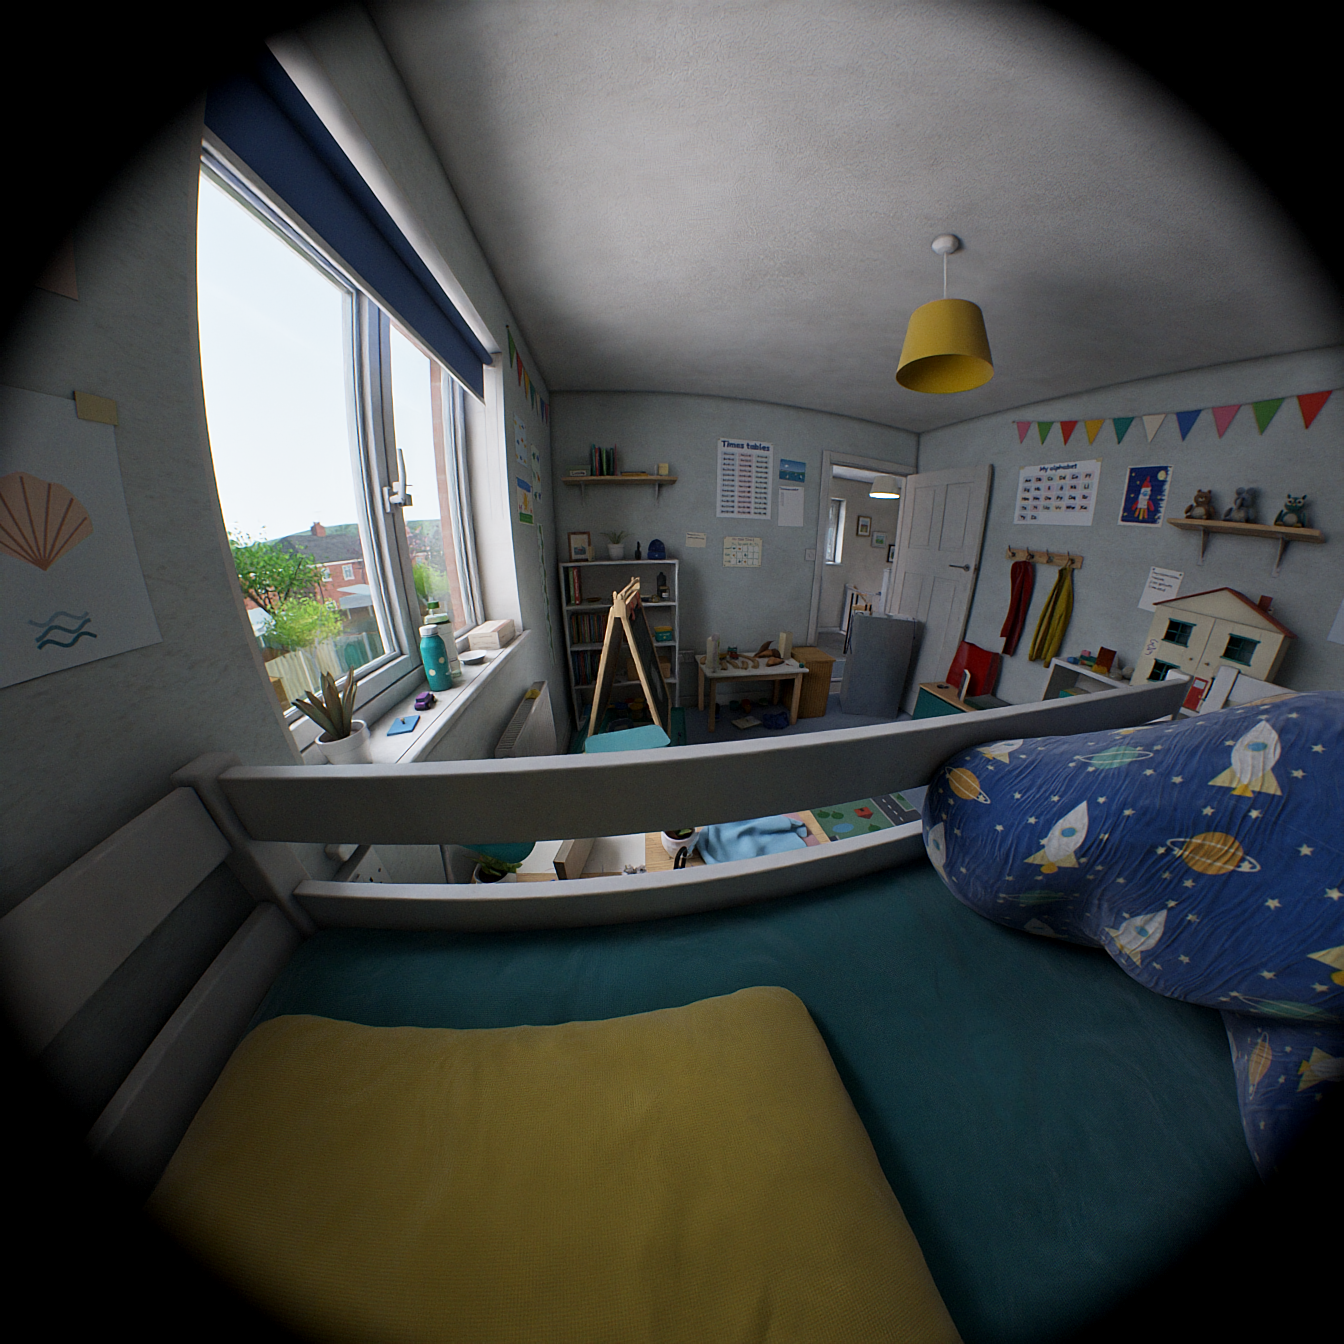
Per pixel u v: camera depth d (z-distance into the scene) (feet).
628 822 0.932
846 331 4.091
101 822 0.428
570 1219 0.302
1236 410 2.094
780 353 4.965
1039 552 5.471
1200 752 0.476
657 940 1.024
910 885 1.169
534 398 5.237
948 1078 0.594
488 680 3.295
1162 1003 0.573
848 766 1.001
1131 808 0.543
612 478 6.812
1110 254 1.593
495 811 0.849
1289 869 0.275
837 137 1.395
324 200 0.885
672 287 3.400
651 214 2.269
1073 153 0.967
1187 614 2.774
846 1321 0.186
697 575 8.510
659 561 7.344
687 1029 0.678
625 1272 0.245
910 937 0.978
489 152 1.446
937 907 1.063
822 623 17.778
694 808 0.953
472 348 3.015
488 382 3.609
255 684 0.974
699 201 2.121
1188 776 0.472
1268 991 0.246
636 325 4.239
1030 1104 0.489
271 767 0.736
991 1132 0.464
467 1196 0.307
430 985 0.803
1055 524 5.083
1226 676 1.733
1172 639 3.330
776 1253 0.276
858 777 1.028
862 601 17.707
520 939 0.997
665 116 1.333
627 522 7.764
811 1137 0.450
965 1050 0.645
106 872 0.362
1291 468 1.726
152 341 0.432
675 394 6.843
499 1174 0.348
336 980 0.741
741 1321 0.197
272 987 0.673
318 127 0.612
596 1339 0.167
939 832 1.001
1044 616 5.479
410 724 2.275
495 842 0.887
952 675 7.278
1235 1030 0.348
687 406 6.986
